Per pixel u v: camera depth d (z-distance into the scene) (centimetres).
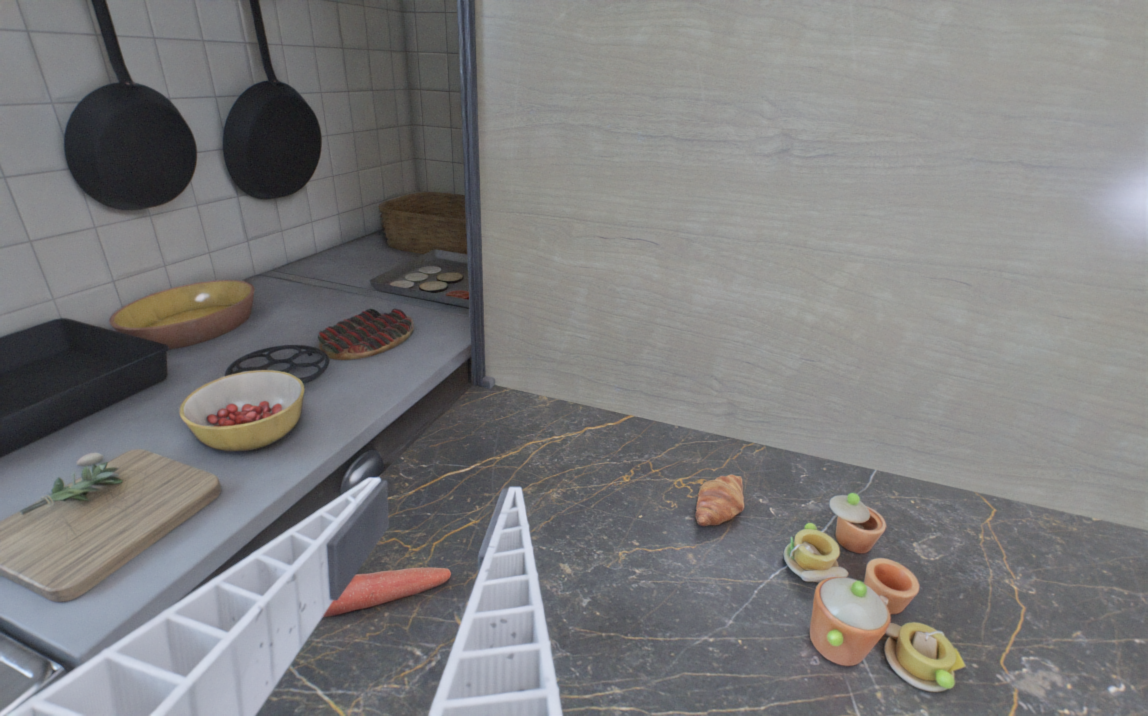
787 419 94.6
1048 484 84.6
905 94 70.8
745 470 91.6
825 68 72.5
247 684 9.7
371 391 97.9
